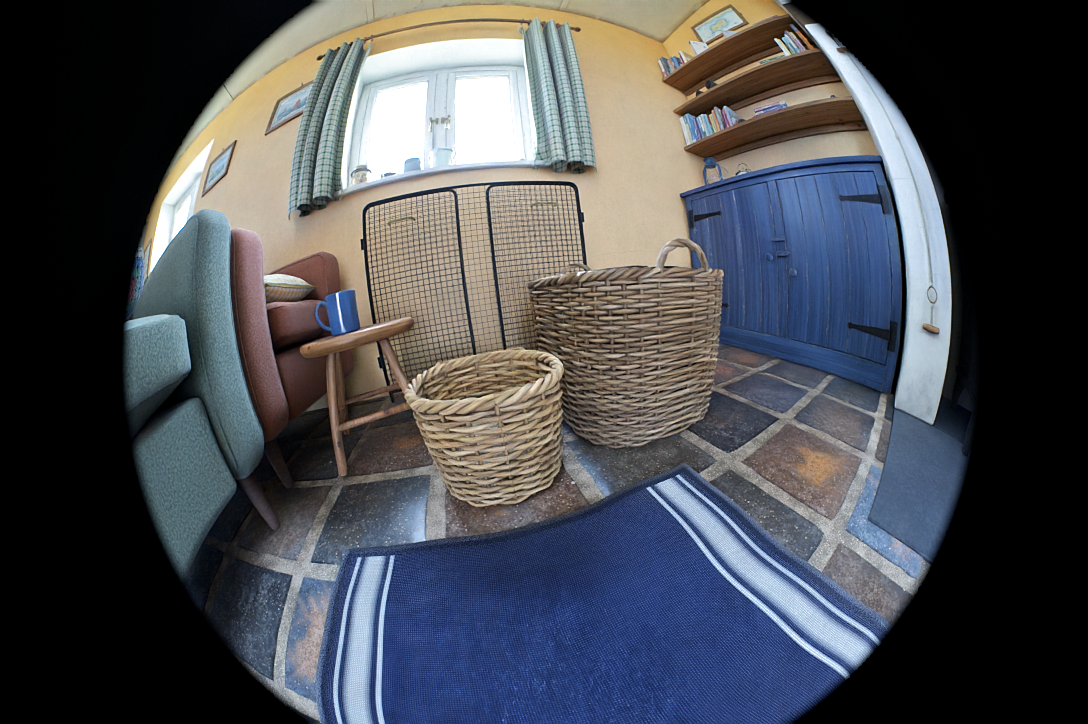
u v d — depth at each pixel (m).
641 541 0.291
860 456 0.258
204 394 0.140
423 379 0.459
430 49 0.601
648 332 0.431
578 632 0.181
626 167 1.051
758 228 0.812
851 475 0.235
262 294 0.322
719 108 0.851
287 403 0.407
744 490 0.329
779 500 0.282
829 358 0.622
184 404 0.090
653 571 0.242
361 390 0.928
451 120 0.947
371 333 0.457
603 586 0.236
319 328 0.591
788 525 0.230
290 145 0.501
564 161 0.877
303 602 0.143
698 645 0.131
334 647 0.101
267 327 0.347
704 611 0.168
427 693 0.091
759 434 0.458
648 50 0.854
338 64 0.345
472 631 0.182
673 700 0.077
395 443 0.605
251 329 0.288
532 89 0.805
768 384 0.666
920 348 0.182
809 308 0.681
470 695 0.101
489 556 0.290
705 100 0.816
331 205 0.706
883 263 0.311
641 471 0.439
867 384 0.456
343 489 0.413
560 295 0.495
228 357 0.197
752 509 0.287
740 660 0.090
